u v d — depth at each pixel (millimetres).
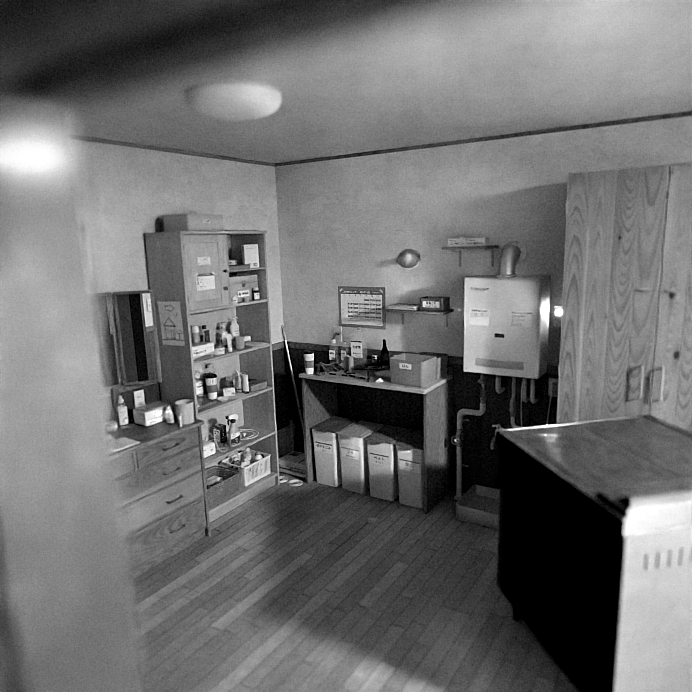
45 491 602
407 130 3205
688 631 1940
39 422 590
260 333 4056
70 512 628
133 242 3398
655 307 2739
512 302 3342
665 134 2993
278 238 4520
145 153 3416
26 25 383
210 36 416
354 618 2735
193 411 3358
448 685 2310
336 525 3628
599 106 2739
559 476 2106
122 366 3317
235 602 2884
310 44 422
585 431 2548
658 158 3030
